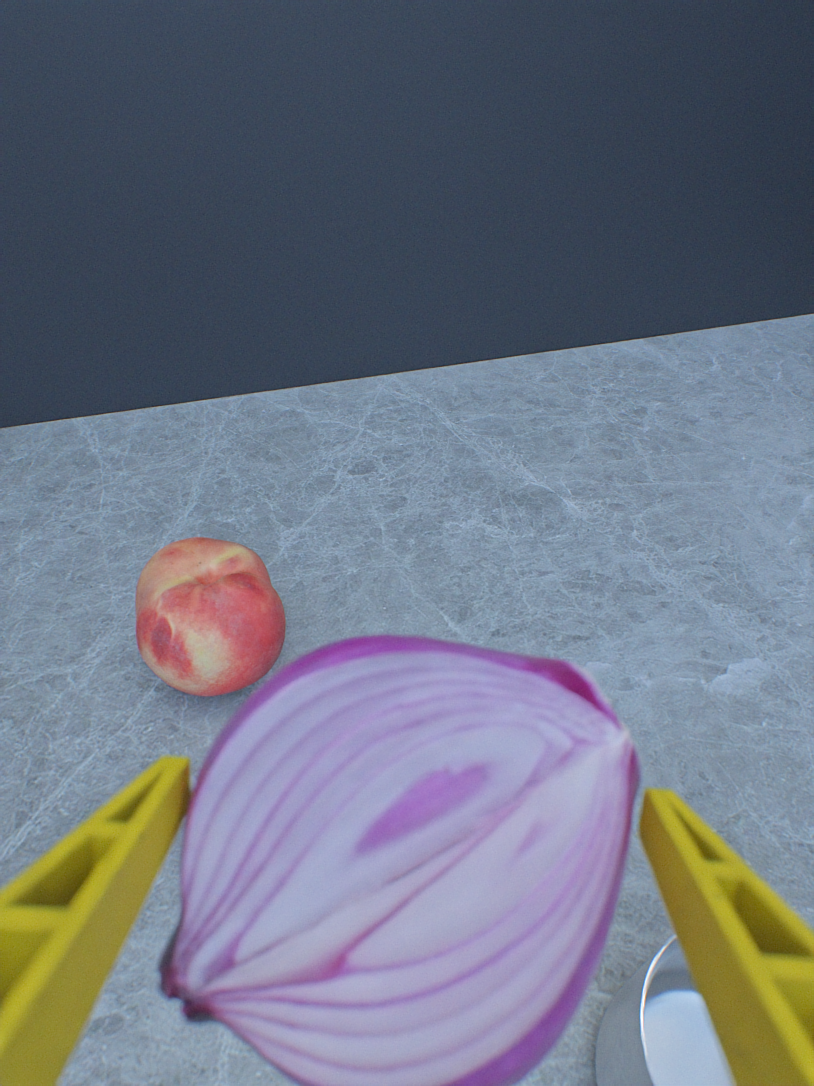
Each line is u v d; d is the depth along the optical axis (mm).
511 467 590
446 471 582
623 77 566
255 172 526
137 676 427
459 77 527
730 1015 79
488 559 511
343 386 667
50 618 456
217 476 565
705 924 87
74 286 539
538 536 531
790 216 713
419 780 111
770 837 373
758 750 410
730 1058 79
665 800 108
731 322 786
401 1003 94
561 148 589
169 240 539
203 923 105
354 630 460
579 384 688
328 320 626
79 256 526
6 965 78
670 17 547
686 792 389
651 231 672
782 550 532
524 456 601
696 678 444
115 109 473
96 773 382
